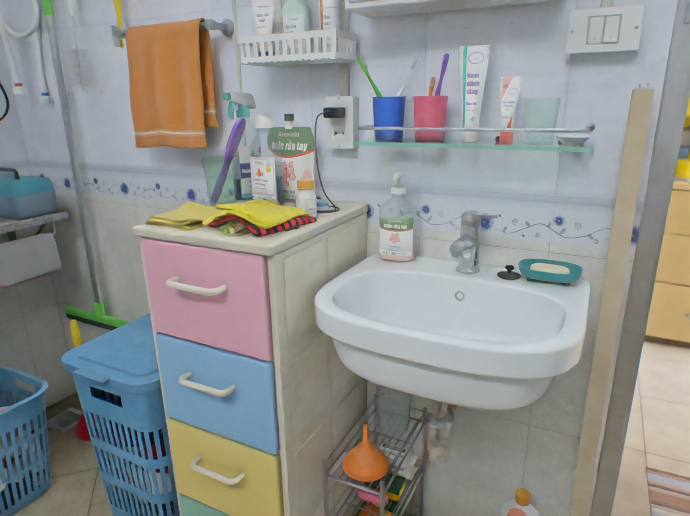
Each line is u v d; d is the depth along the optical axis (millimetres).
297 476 1120
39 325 2004
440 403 1038
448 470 1396
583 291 1002
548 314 983
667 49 910
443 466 1400
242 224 996
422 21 1092
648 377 2245
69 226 1881
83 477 1696
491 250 1164
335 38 1070
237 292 980
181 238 1008
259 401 1039
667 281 2411
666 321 2462
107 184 1716
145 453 1394
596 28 919
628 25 897
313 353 1114
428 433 1060
